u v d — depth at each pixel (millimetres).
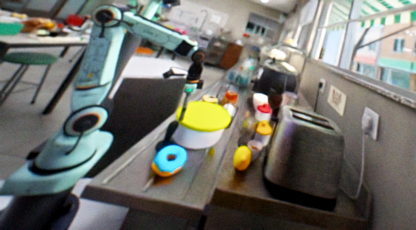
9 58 1435
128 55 557
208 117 715
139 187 444
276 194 499
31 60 1505
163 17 5593
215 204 450
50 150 384
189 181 503
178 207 435
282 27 6433
